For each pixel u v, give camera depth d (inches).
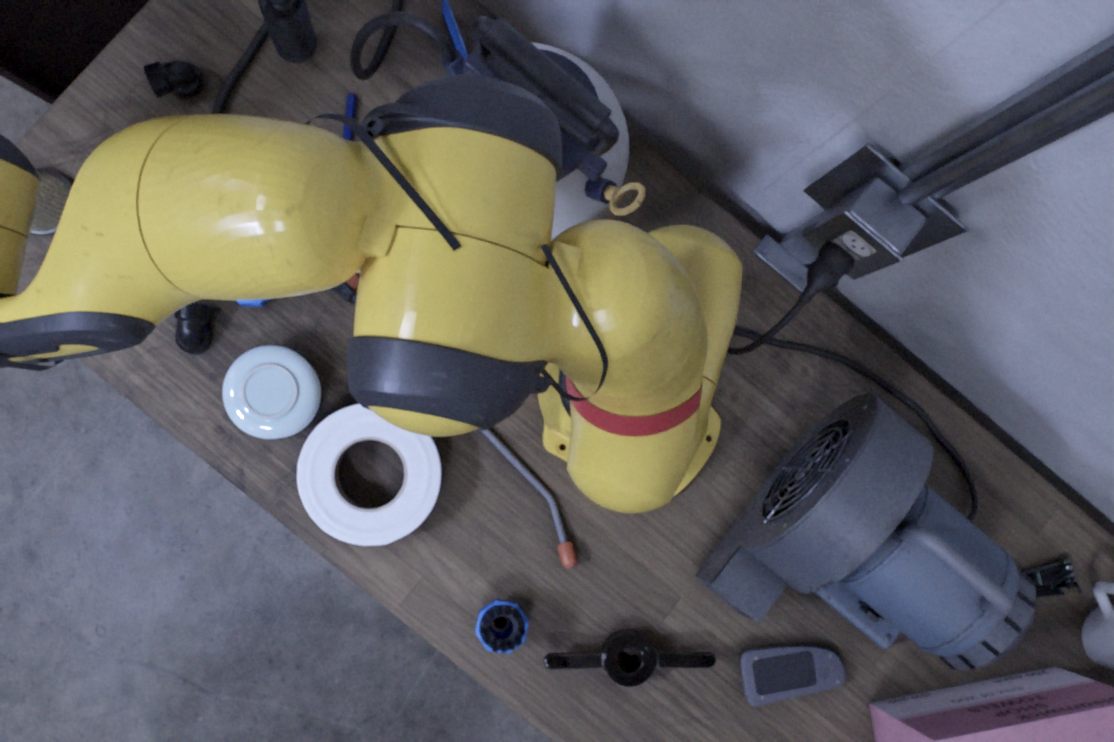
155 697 81.35
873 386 51.57
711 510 50.27
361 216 23.58
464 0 50.71
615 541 49.67
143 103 48.73
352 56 42.12
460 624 48.63
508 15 53.70
